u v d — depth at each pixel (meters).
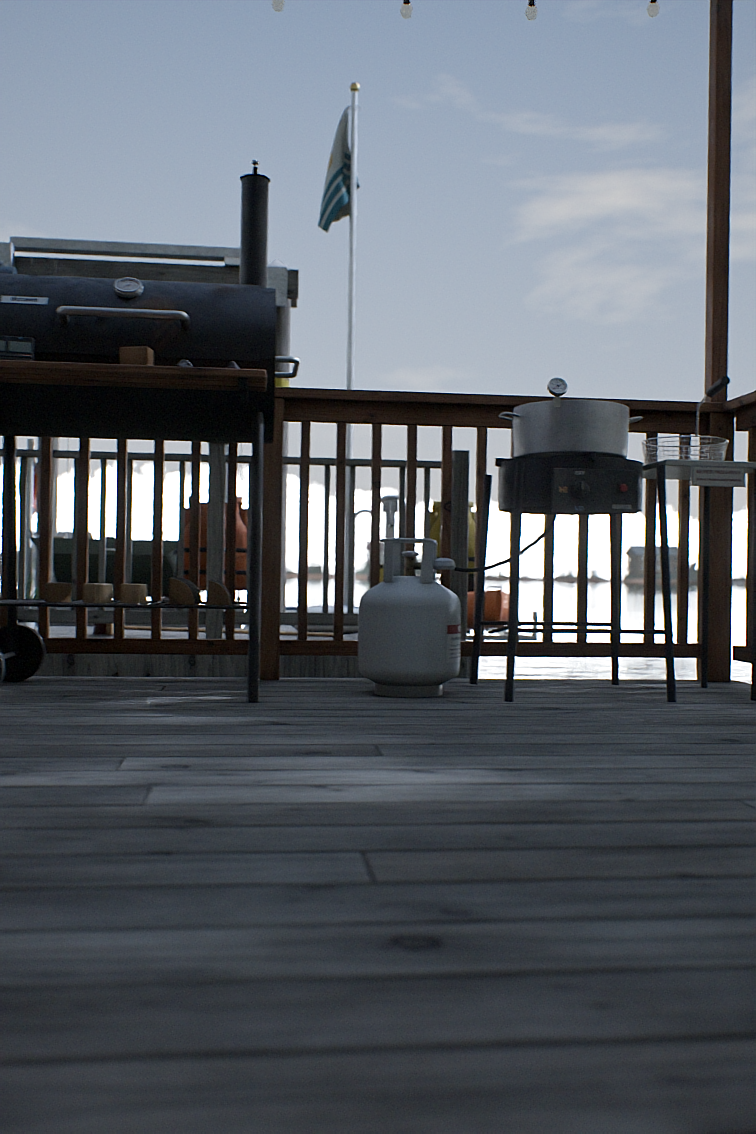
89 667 5.413
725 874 1.266
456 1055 0.777
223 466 5.531
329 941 1.014
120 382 2.772
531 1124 0.681
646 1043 0.802
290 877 1.225
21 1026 0.815
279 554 3.474
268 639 3.469
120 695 2.979
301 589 3.510
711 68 3.701
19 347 2.723
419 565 3.139
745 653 3.503
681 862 1.316
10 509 3.198
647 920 1.091
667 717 2.693
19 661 3.277
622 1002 0.879
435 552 3.197
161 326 2.862
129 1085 0.724
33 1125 0.670
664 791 1.754
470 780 1.822
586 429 2.962
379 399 3.508
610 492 2.888
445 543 3.565
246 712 2.660
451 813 1.567
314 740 2.232
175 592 2.948
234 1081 0.732
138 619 5.505
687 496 3.662
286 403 3.503
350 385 10.575
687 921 1.090
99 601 2.934
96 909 1.098
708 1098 0.719
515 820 1.529
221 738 2.239
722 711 2.833
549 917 1.095
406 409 3.548
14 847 1.337
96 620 5.481
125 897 1.140
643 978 0.932
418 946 1.004
